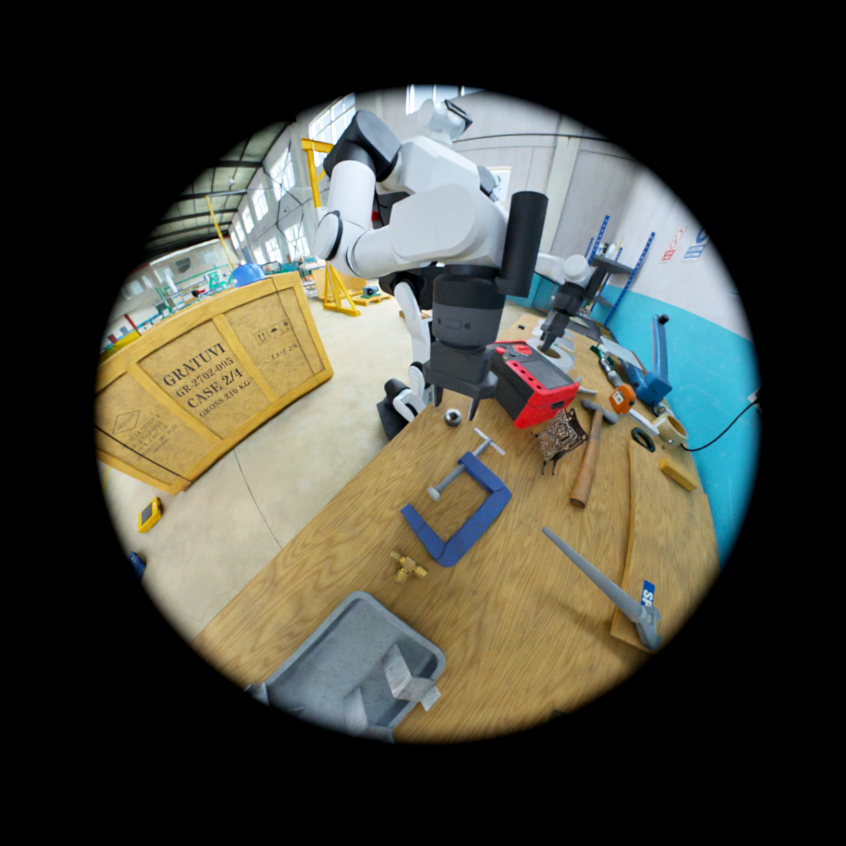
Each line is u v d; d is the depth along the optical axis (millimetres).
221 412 903
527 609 143
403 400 1124
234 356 847
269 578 146
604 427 338
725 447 184
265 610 120
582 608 132
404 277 540
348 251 209
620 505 219
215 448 921
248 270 712
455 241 113
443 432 315
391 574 173
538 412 290
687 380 372
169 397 566
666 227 497
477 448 283
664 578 114
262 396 1141
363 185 193
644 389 391
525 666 98
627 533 186
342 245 207
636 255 983
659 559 134
